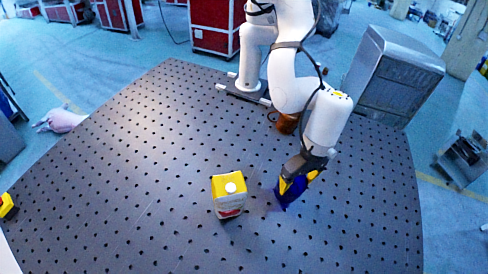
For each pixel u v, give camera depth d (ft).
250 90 2.850
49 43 12.230
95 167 1.887
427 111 6.750
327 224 1.520
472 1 7.296
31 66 9.239
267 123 2.514
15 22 25.911
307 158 1.280
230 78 3.286
